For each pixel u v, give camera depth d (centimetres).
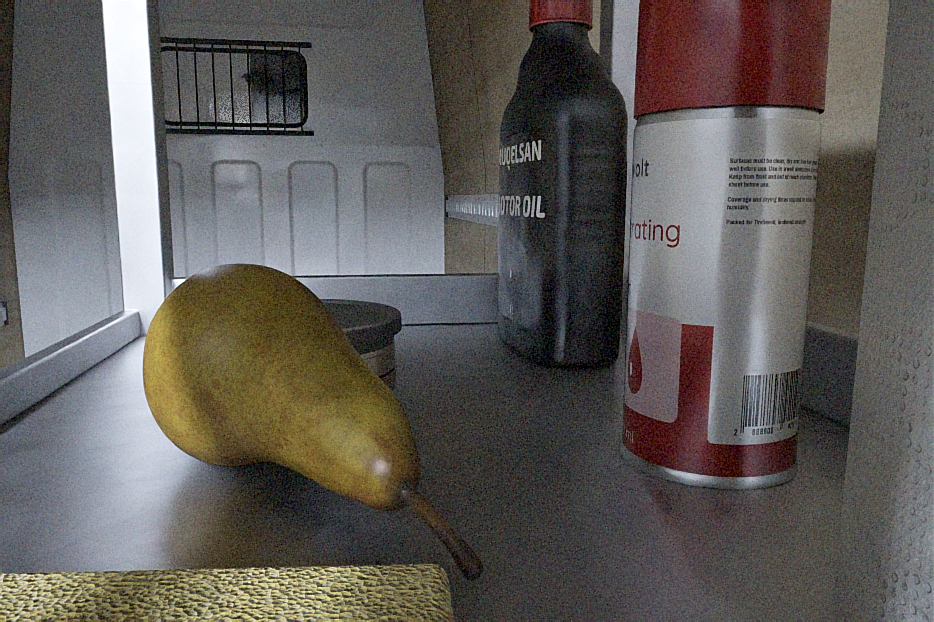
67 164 292.0
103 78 288.3
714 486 24.7
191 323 23.6
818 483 25.3
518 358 44.9
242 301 24.0
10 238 289.0
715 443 24.6
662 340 25.1
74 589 14.0
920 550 9.0
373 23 301.1
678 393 24.9
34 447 28.7
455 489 24.7
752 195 23.2
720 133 23.1
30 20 281.2
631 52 53.7
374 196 312.9
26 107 285.6
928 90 8.9
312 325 23.9
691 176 23.7
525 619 17.1
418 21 303.7
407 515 22.7
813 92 23.3
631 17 53.3
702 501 23.8
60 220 294.8
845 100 58.3
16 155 287.7
